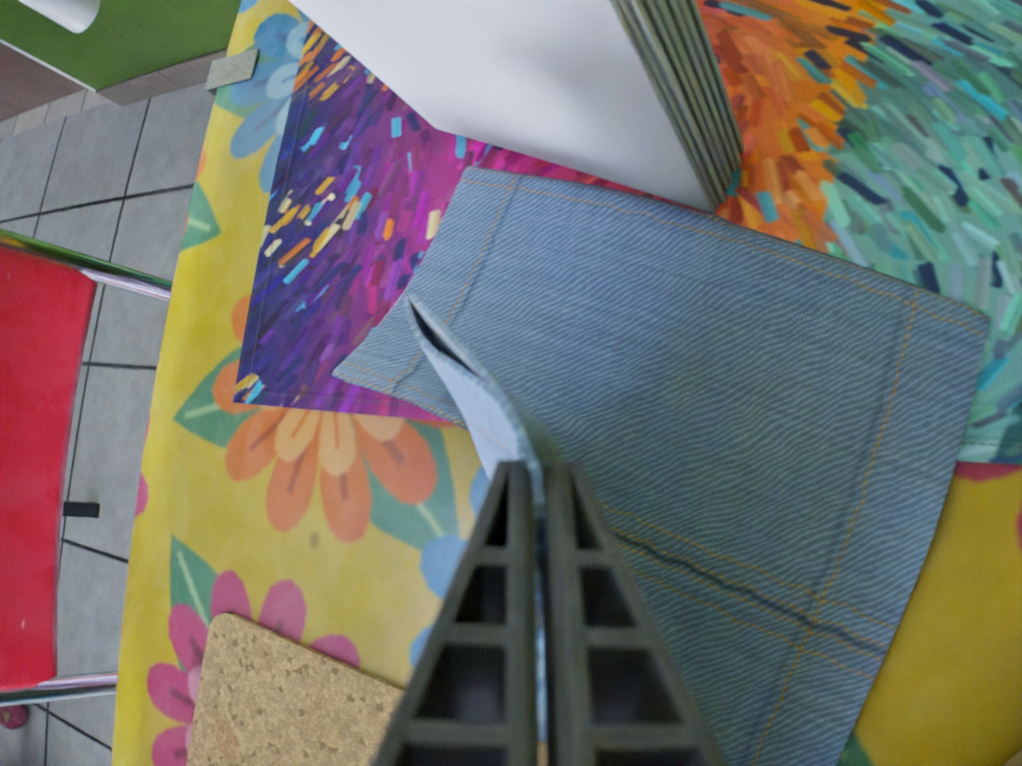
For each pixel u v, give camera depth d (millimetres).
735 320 224
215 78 362
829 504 205
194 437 322
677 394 230
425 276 275
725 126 211
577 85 184
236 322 323
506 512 102
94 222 1653
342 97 319
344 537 278
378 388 240
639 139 202
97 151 1711
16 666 502
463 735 63
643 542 226
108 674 599
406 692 67
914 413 196
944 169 207
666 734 64
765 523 212
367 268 295
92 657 1407
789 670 202
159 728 305
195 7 1275
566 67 176
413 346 257
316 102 326
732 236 229
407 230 289
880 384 202
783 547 209
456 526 259
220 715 287
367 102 312
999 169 200
